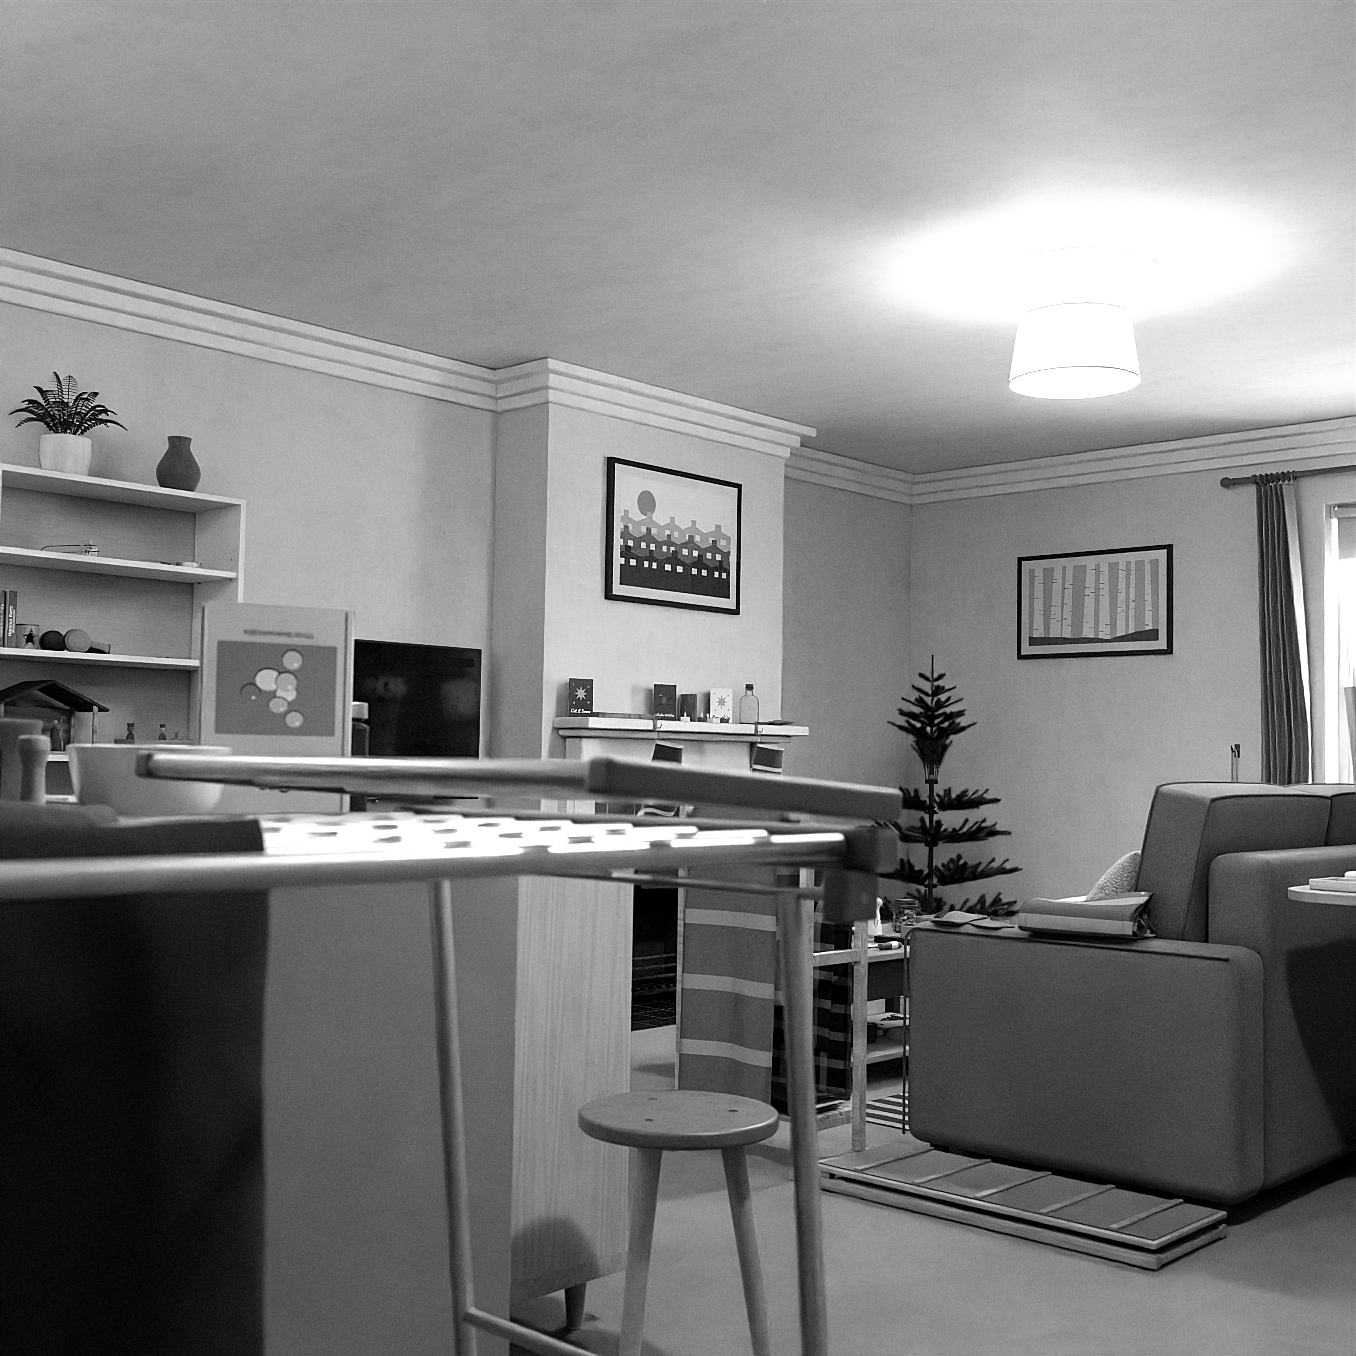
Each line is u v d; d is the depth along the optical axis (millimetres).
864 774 7958
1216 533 7163
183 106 3694
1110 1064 3621
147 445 5171
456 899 1653
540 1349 1324
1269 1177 3551
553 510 6059
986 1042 3843
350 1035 1553
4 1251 706
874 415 6824
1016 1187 3545
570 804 6027
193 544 5258
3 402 4830
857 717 7927
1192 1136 3481
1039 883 7684
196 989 779
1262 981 3531
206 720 1649
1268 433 6915
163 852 781
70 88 3604
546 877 2681
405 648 5749
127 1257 746
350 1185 1549
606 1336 2749
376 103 3659
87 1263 735
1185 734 7216
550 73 3484
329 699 1717
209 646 1653
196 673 5216
